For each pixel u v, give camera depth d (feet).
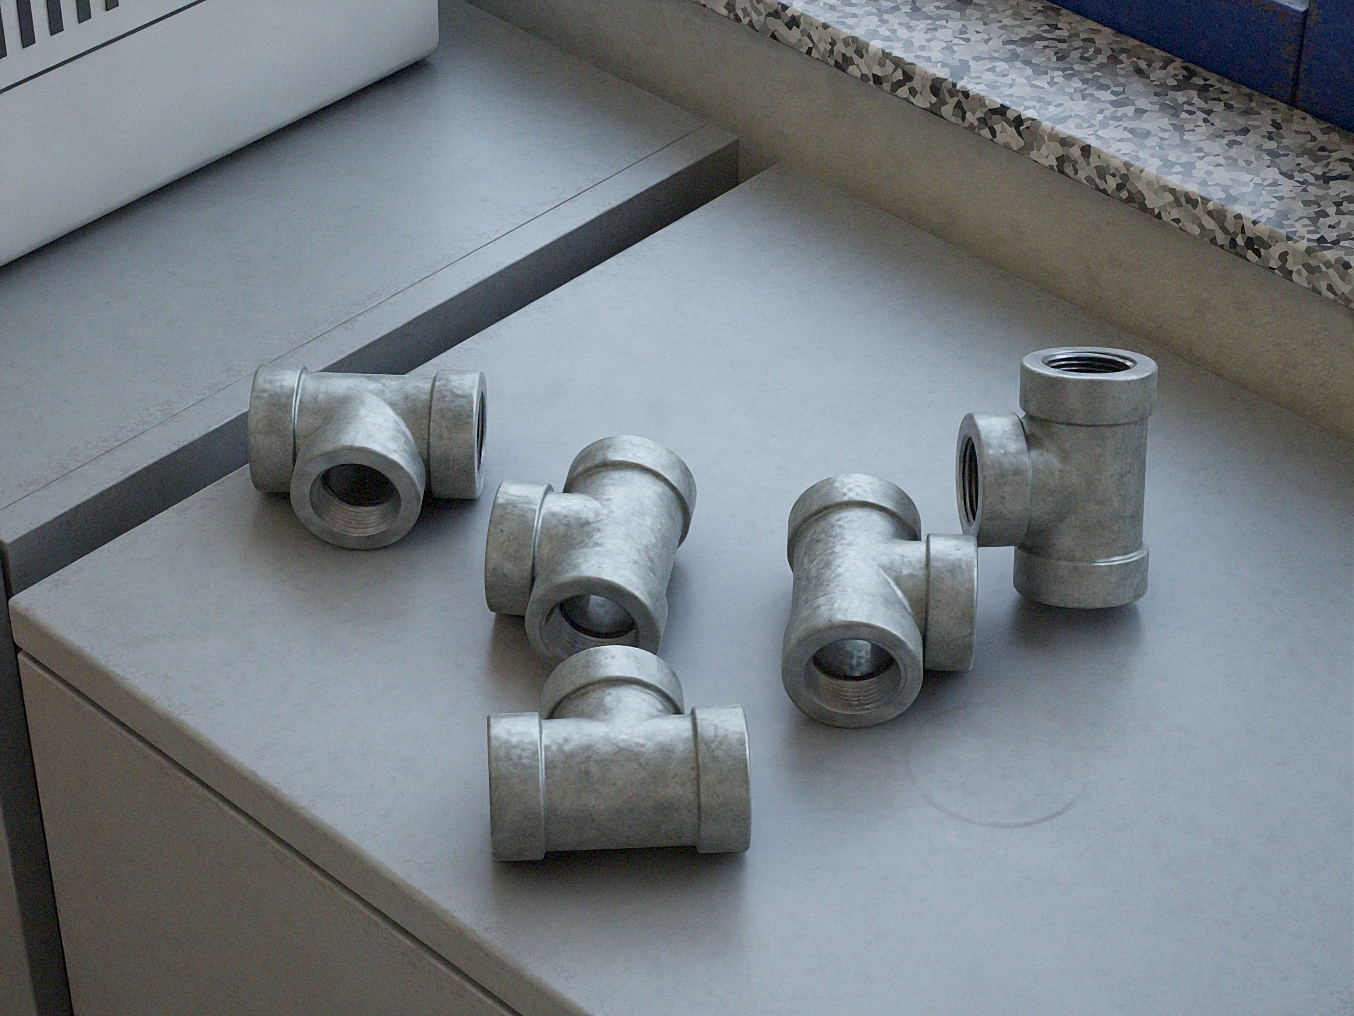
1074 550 3.696
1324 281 4.000
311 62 4.586
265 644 3.737
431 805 3.522
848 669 3.653
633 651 3.492
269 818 3.572
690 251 4.398
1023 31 4.419
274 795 3.542
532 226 4.446
